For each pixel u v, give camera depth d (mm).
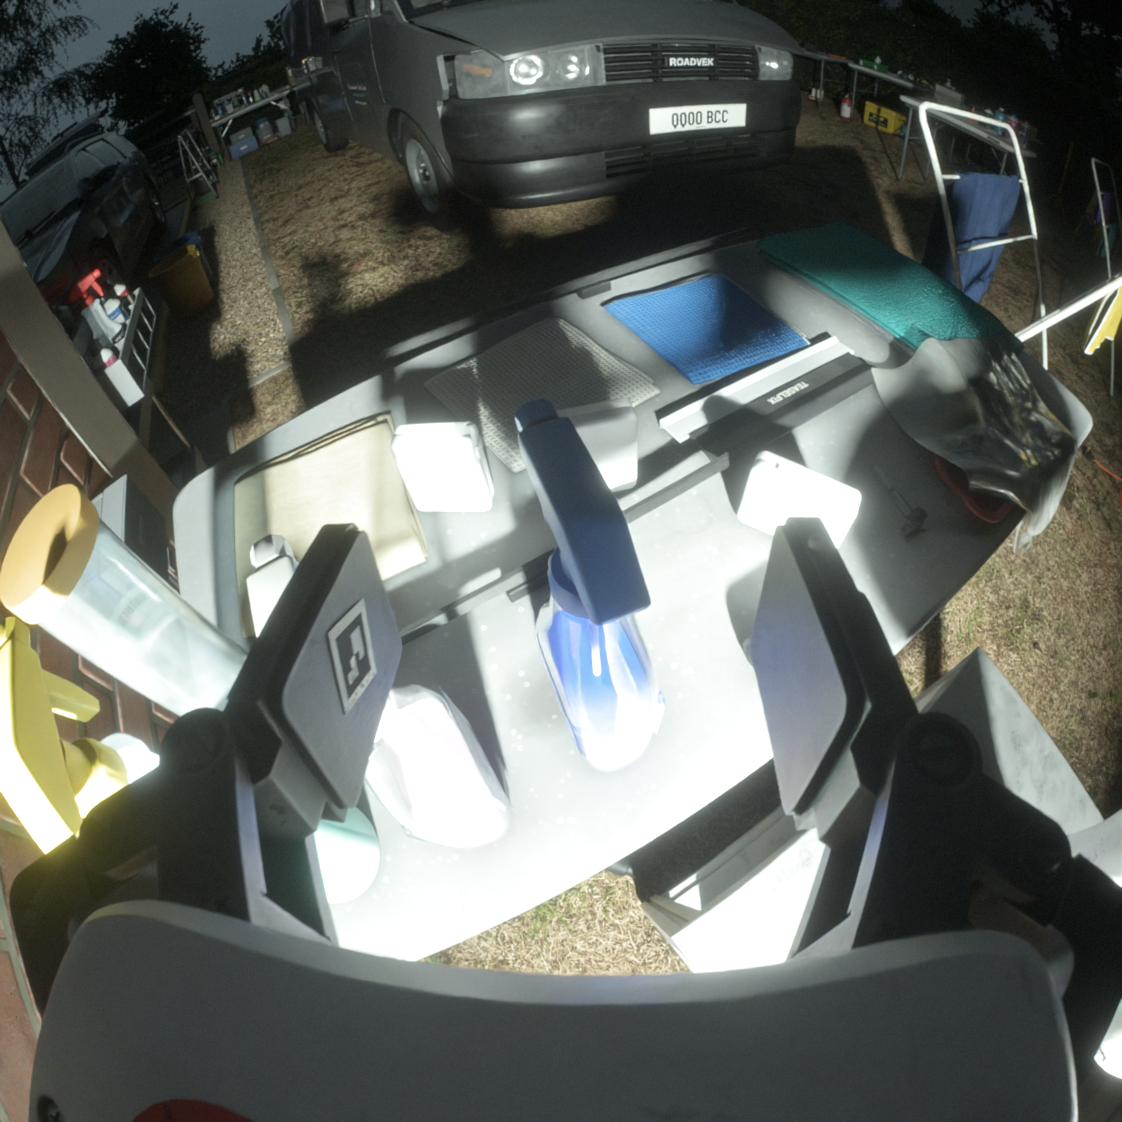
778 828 864
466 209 2196
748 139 1876
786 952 386
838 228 743
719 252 773
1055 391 580
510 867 362
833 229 740
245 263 2722
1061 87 1952
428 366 662
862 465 524
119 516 574
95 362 806
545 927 936
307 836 69
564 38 1296
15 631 147
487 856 368
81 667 474
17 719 123
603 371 613
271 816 63
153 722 589
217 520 565
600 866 359
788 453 539
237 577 514
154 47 19745
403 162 2400
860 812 57
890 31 3170
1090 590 1152
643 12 1365
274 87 6306
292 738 66
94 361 806
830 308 679
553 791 391
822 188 2658
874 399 576
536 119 1511
